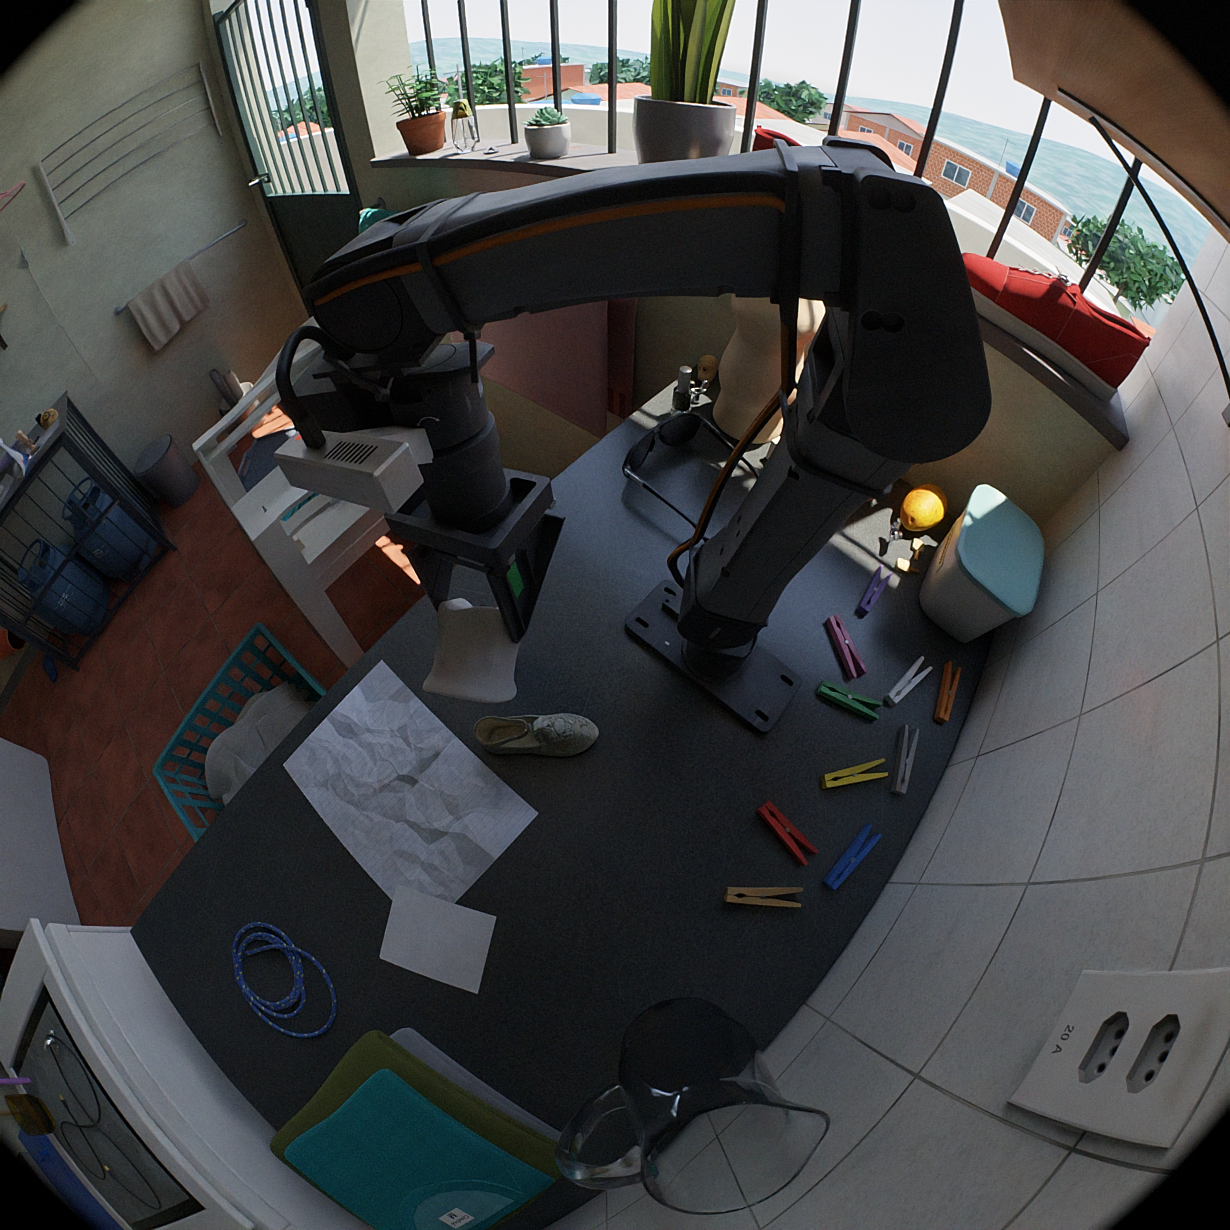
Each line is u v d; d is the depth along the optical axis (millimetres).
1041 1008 128
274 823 423
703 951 379
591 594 544
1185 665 162
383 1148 219
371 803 439
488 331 933
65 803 1087
